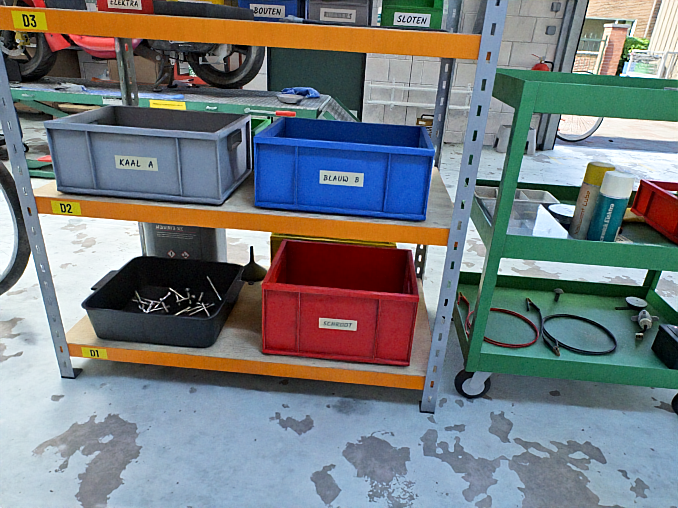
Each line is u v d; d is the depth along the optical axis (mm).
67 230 2290
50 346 1478
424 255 1739
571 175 3833
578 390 1427
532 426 1281
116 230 2322
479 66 934
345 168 1075
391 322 1240
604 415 1335
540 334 1449
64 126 1073
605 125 6507
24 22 967
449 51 931
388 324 1243
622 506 1071
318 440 1196
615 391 1432
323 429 1230
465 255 2282
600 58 10149
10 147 1077
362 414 1287
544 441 1235
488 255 1143
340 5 1200
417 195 1086
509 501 1067
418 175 1066
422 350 1363
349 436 1214
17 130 1059
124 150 1097
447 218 1142
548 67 4346
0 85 1021
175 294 1544
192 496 1034
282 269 1436
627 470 1164
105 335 1314
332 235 1111
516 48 4408
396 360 1285
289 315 1255
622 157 4596
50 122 1073
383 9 1196
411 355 1339
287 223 1107
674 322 1527
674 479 1147
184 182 1118
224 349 1316
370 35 930
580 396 1402
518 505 1059
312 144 1049
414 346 1379
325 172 1083
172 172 1110
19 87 2685
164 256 1610
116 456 1118
